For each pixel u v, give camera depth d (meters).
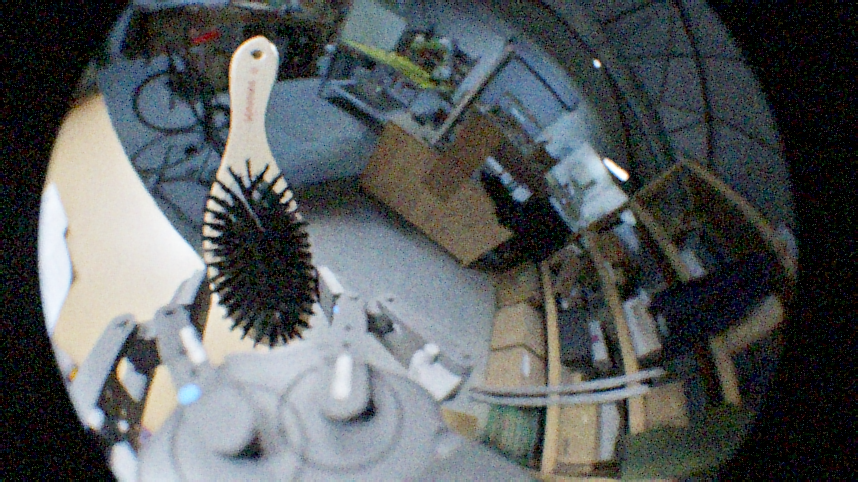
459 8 4.121
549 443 0.670
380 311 0.095
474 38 4.808
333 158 1.672
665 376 2.637
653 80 2.091
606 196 5.495
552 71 4.541
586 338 0.931
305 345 0.057
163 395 0.084
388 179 1.462
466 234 1.588
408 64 2.348
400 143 1.234
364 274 1.303
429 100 4.879
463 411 1.146
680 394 0.298
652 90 2.345
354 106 2.406
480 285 1.926
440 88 2.331
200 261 0.184
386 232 1.593
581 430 0.601
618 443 0.479
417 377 0.068
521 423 1.318
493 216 1.392
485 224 1.462
